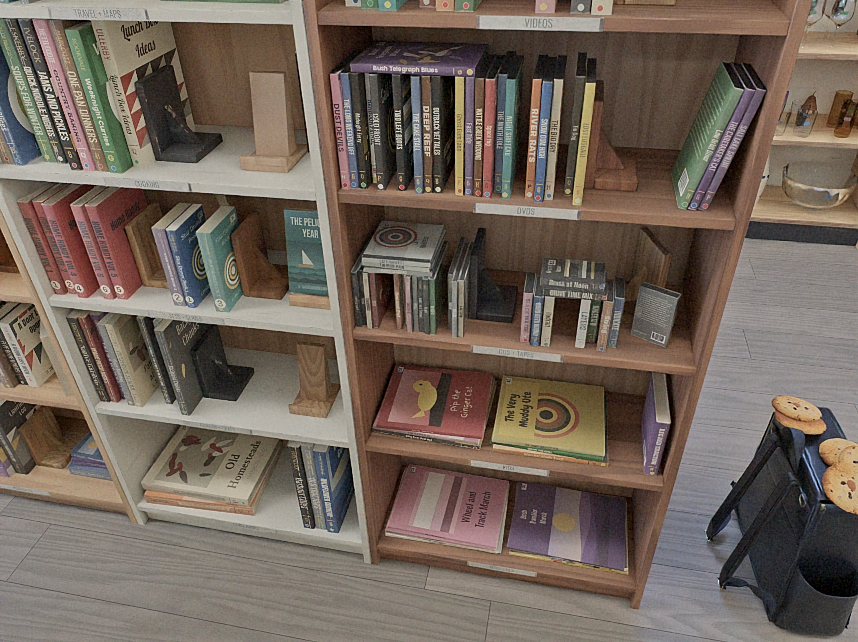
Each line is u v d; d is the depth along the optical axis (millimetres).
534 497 1767
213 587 1695
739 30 866
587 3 900
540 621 1601
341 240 1176
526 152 1244
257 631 1598
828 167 3107
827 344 2417
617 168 1130
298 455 1572
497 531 1684
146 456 1830
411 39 1221
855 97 2916
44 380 1675
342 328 1297
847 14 2475
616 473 1395
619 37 1149
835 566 1464
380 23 951
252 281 1401
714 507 1855
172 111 1248
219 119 1393
